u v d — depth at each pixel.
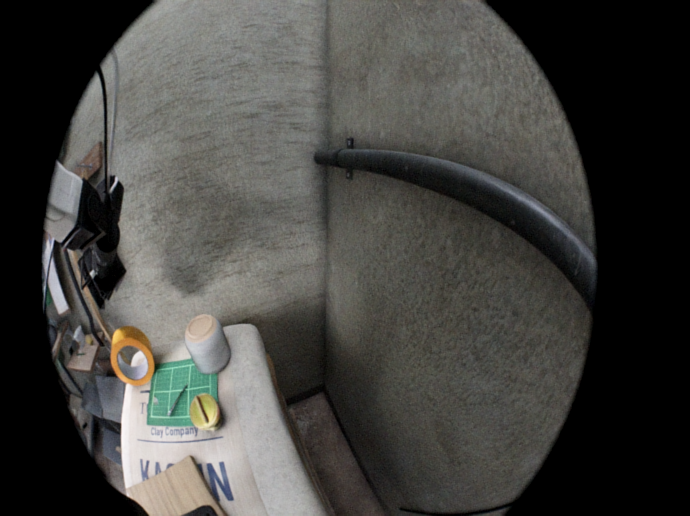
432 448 0.204
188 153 0.285
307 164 0.424
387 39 0.141
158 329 0.406
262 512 0.096
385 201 0.277
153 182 0.263
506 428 0.071
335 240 0.492
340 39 0.228
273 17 0.188
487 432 0.101
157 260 0.340
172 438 0.139
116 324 0.301
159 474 0.070
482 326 0.140
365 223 0.345
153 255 0.328
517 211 0.068
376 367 0.390
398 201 0.249
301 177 0.434
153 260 0.333
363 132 0.281
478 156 0.112
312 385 0.920
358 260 0.397
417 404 0.256
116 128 0.126
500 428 0.082
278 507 0.108
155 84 0.148
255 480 0.134
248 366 0.290
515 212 0.070
